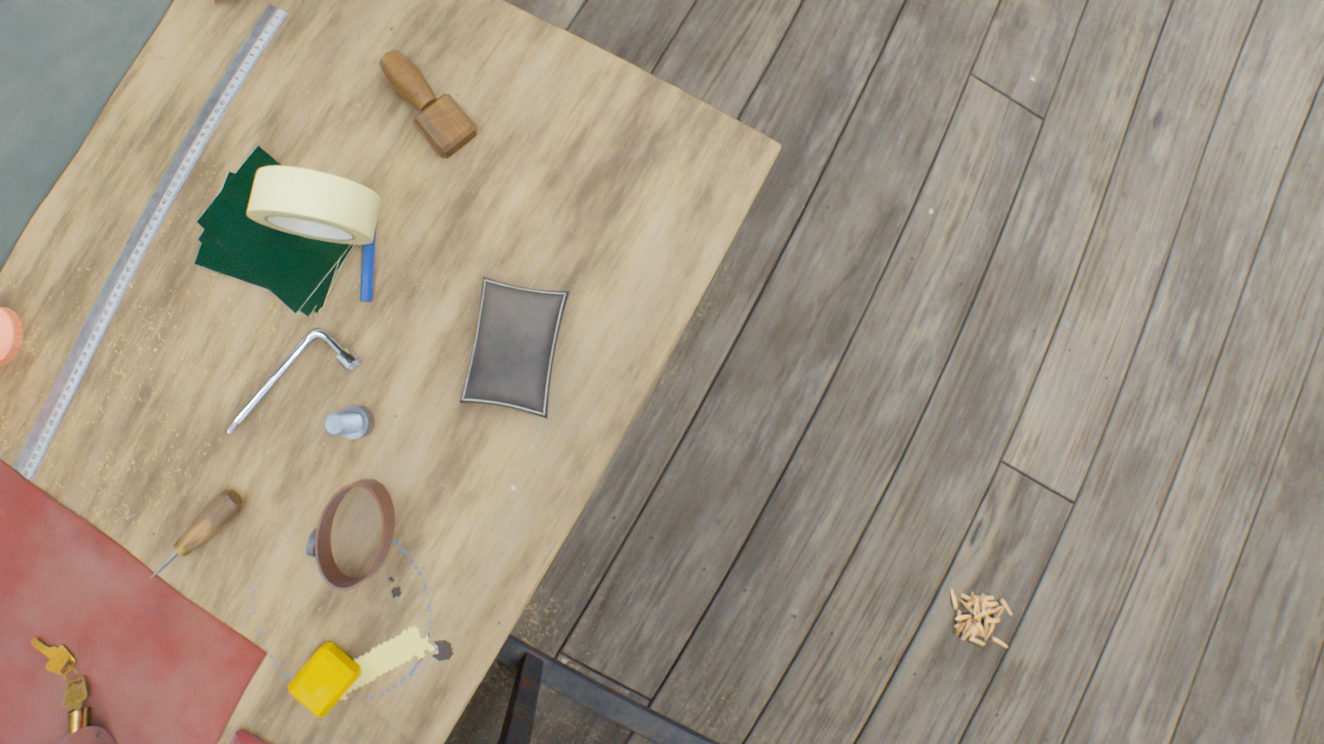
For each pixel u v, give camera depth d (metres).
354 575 0.589
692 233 0.640
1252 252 1.448
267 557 0.590
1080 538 1.342
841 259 1.435
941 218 1.452
